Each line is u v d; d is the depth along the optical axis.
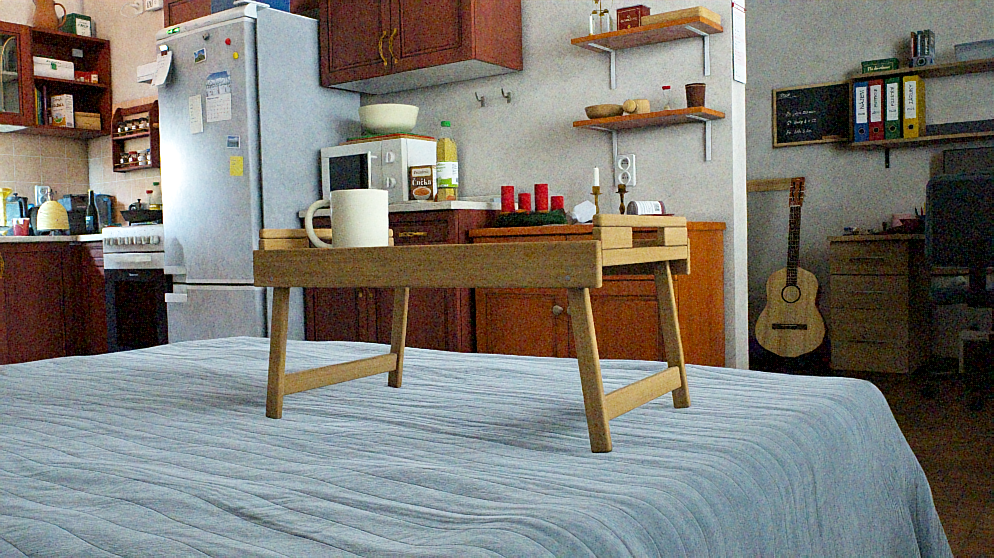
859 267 4.376
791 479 0.951
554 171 3.384
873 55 4.872
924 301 4.574
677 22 2.841
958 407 3.691
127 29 5.046
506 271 0.968
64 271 4.671
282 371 1.172
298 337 3.570
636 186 3.181
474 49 3.174
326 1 3.591
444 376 1.507
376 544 0.666
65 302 4.677
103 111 5.198
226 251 3.467
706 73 2.995
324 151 3.590
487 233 3.066
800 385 1.328
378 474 0.851
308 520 0.723
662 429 1.047
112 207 5.224
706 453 0.923
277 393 1.171
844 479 1.094
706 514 0.785
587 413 0.943
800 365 4.844
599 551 0.659
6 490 0.843
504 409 1.200
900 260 4.261
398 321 1.400
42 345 4.584
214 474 0.888
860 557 1.098
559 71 3.347
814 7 5.046
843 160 4.998
